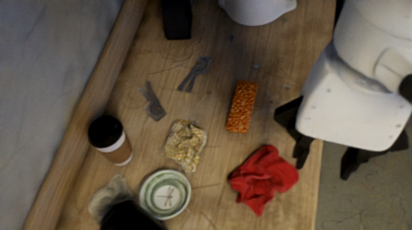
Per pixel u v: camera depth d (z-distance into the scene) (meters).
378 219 1.573
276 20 1.020
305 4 1.031
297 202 0.767
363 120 0.422
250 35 1.009
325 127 0.445
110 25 1.000
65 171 0.844
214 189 0.811
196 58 1.000
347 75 0.385
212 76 0.962
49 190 0.800
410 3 0.304
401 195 1.606
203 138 0.865
